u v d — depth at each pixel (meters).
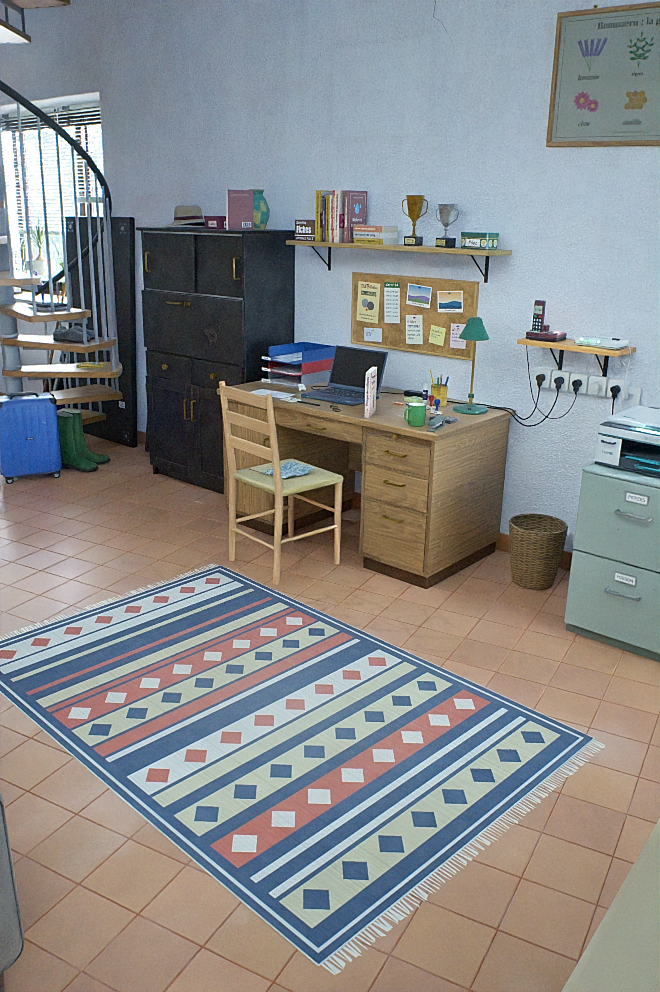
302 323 4.938
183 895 2.151
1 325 5.441
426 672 3.222
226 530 4.610
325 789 2.559
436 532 3.859
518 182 3.863
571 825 2.422
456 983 1.911
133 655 3.306
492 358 4.174
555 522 4.015
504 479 4.295
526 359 4.054
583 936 2.041
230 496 4.111
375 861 2.275
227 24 4.765
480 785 2.586
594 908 2.126
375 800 2.514
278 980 1.913
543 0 3.581
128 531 4.572
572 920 2.089
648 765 2.692
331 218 4.396
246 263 4.568
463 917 2.096
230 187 5.055
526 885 2.200
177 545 4.395
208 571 4.081
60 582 3.939
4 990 1.810
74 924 2.051
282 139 4.707
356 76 4.291
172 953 1.977
